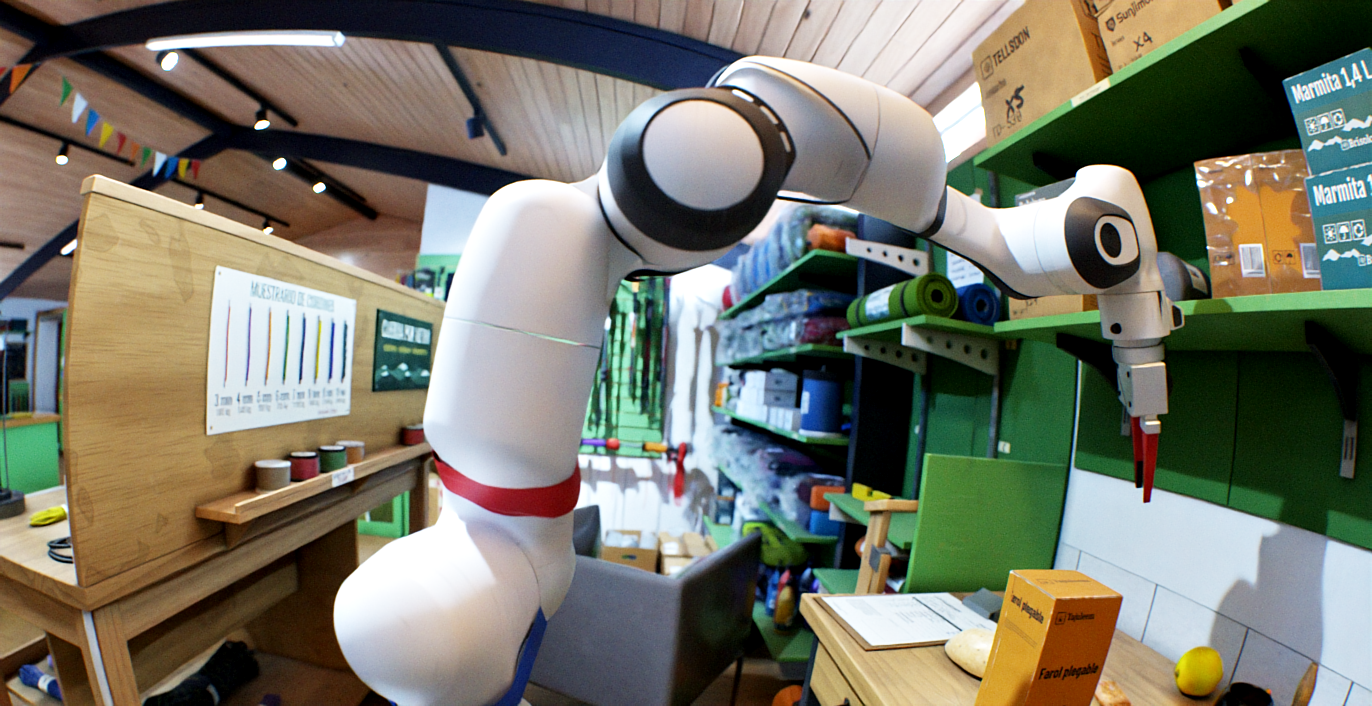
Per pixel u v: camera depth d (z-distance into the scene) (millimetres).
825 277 2208
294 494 1090
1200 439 592
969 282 1417
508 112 2957
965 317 1230
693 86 1750
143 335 729
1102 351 773
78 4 1551
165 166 4274
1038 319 778
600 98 2479
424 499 2331
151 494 778
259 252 1028
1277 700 325
